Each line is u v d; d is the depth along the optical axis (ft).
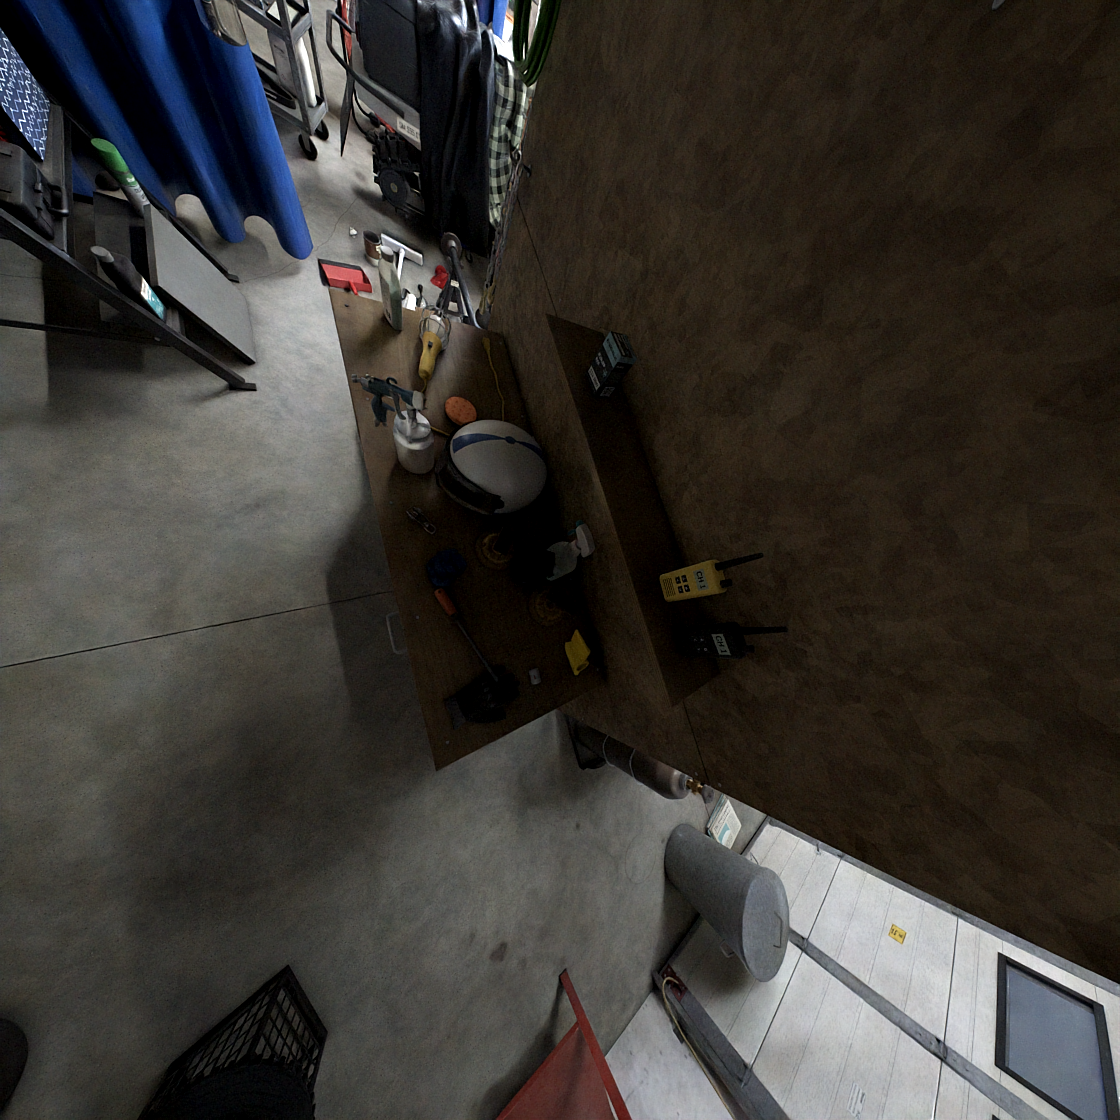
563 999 4.547
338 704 4.092
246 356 4.404
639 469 1.904
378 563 4.771
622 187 1.702
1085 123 0.615
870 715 1.207
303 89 5.075
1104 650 0.735
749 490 1.452
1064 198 0.658
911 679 1.077
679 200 1.441
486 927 4.296
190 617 3.578
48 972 2.535
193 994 2.906
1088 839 0.801
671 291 1.583
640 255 1.698
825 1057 3.900
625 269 1.810
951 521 0.923
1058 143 0.648
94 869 2.806
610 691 3.048
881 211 0.908
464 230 6.357
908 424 0.960
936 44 0.750
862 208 0.941
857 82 0.884
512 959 4.353
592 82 1.716
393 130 6.770
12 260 3.477
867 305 0.982
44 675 2.937
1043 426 0.751
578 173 1.970
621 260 1.822
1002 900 0.969
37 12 2.609
